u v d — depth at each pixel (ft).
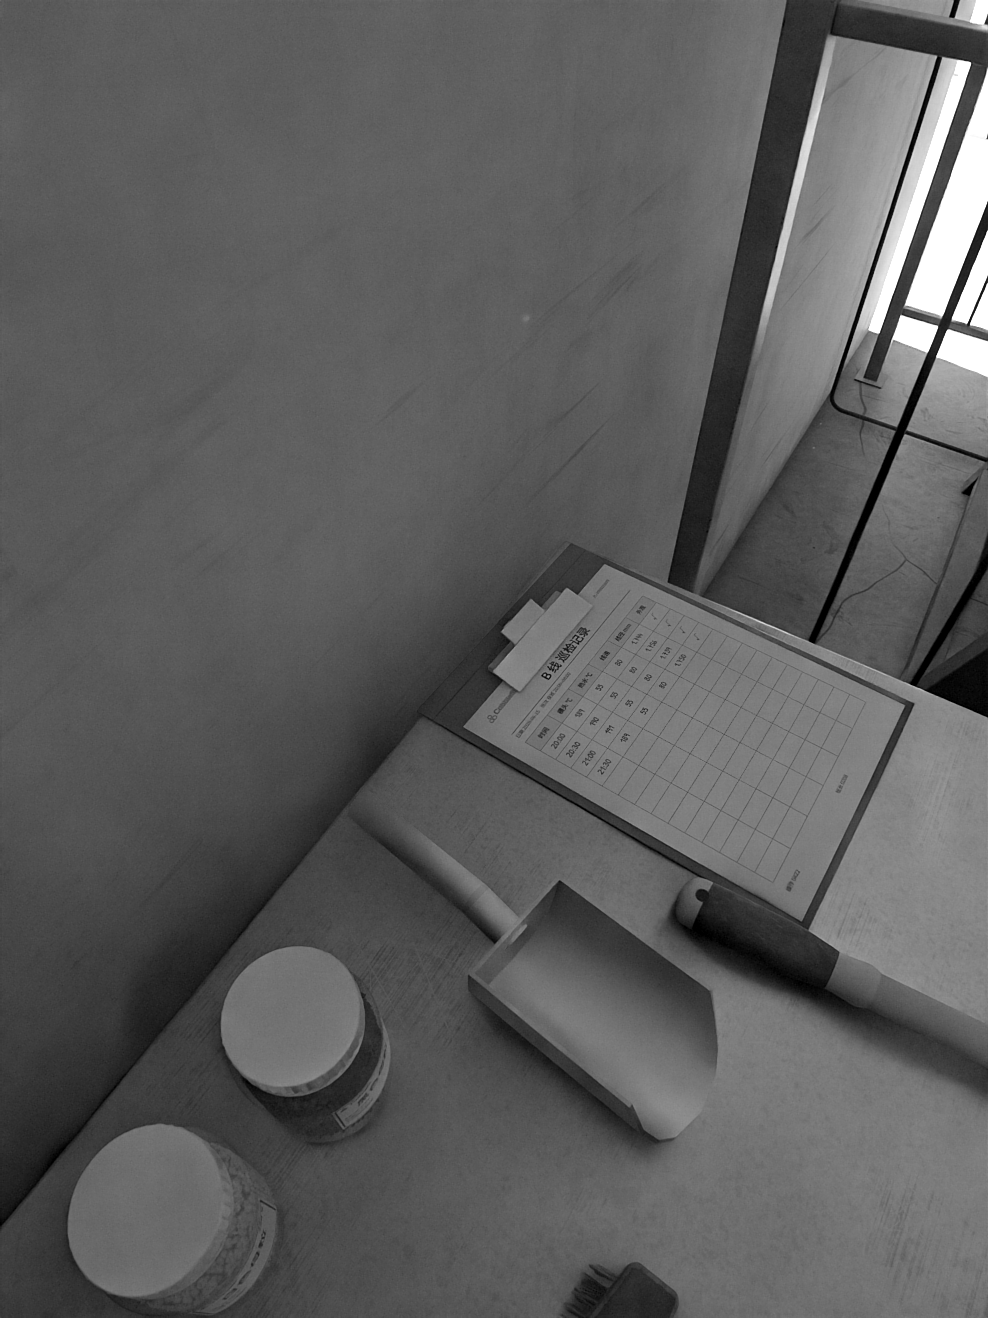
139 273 1.130
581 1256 1.441
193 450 1.355
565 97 1.858
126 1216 1.169
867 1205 1.483
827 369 7.143
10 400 1.045
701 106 2.532
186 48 1.041
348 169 1.384
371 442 1.781
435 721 2.147
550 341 2.315
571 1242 1.455
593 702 2.178
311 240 1.382
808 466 7.202
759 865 1.894
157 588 1.414
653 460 3.669
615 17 1.892
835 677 2.227
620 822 1.967
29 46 0.880
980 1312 1.372
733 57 2.587
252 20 1.104
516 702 2.178
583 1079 1.507
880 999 1.632
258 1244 1.294
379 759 2.483
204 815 1.813
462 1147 1.552
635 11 1.956
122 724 1.475
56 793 1.401
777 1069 1.635
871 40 2.198
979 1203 1.478
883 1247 1.440
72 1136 1.864
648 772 2.047
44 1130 1.758
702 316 3.426
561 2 1.689
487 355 2.049
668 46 2.178
